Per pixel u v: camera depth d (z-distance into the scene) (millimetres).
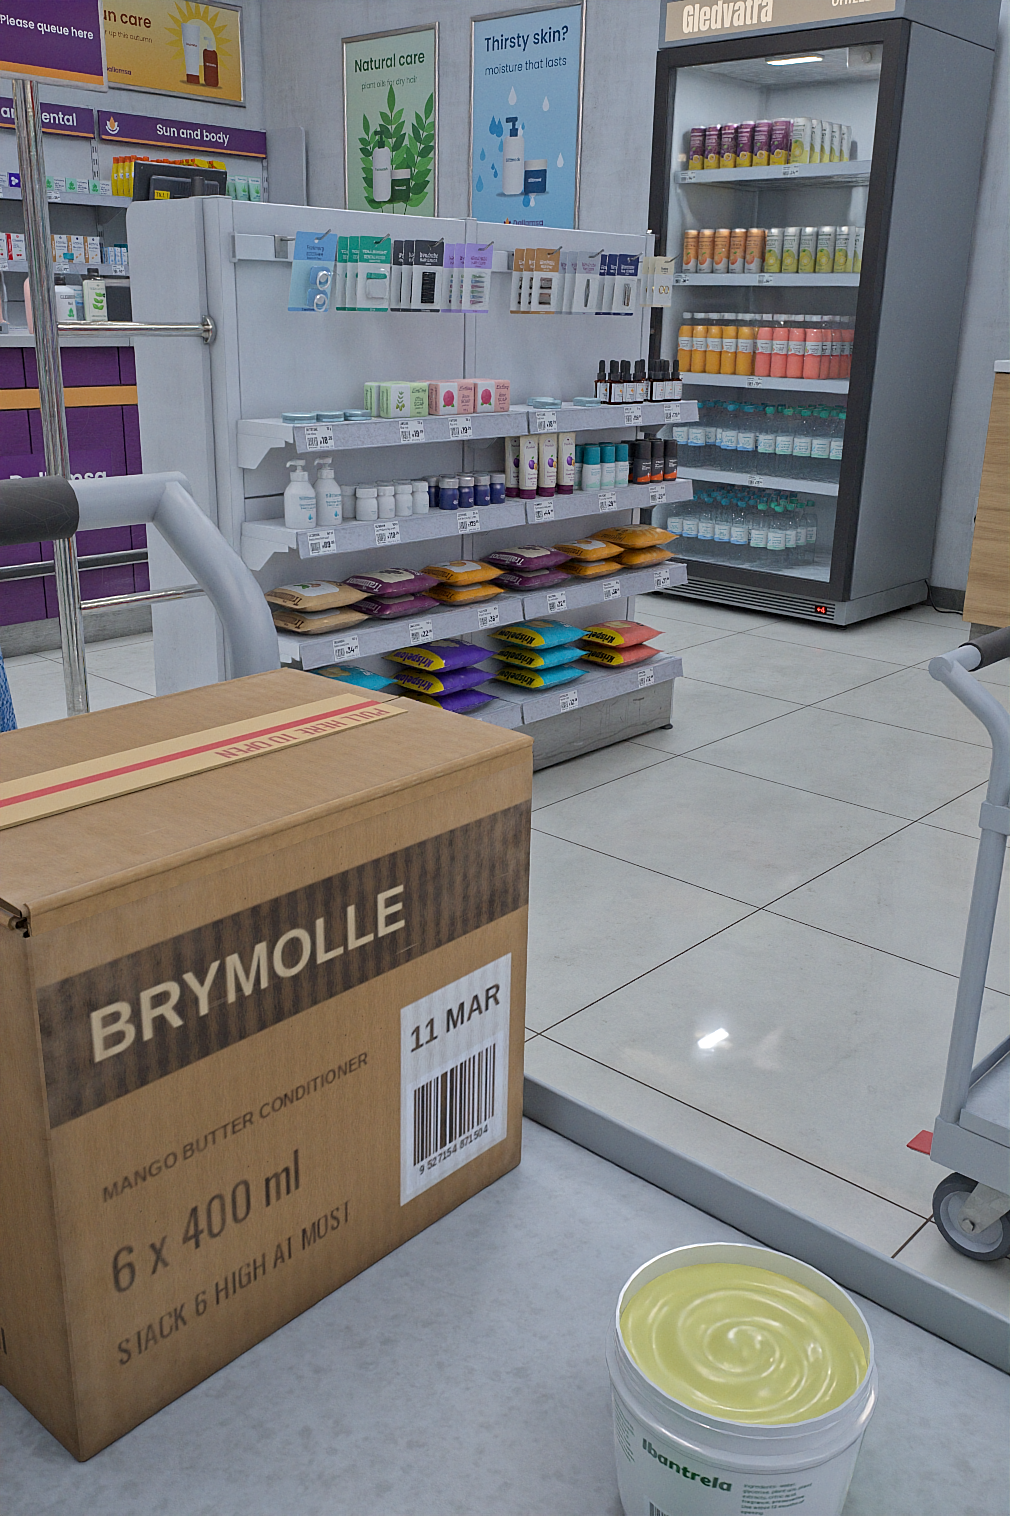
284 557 2498
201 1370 461
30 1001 375
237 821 430
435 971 507
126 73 6050
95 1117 400
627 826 2715
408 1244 535
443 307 2578
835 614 4384
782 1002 2034
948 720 3474
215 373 2325
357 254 2351
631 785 2949
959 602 4762
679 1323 410
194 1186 438
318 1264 495
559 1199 564
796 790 2940
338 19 6148
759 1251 434
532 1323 494
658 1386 386
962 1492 427
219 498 2399
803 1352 404
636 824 2726
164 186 4184
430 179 5984
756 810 2817
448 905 504
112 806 440
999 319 4455
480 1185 564
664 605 4760
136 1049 406
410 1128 518
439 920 502
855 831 2714
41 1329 423
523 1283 515
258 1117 453
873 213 3961
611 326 3043
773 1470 366
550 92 5448
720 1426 367
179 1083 423
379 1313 498
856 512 4255
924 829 2732
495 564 2872
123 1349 431
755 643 4240
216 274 2262
